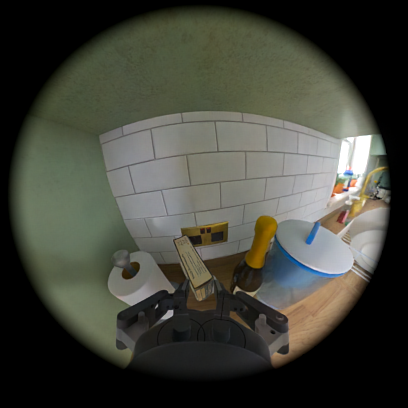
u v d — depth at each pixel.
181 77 0.075
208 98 0.121
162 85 0.082
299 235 0.121
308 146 0.202
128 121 0.142
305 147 0.203
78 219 0.102
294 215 0.290
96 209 0.143
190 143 0.182
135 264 0.149
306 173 0.234
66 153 0.084
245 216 0.256
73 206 0.096
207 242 0.265
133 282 0.106
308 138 0.193
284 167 0.219
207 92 0.106
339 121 0.101
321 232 0.108
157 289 0.127
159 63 0.052
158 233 0.247
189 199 0.222
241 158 0.202
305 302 0.119
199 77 0.077
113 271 0.118
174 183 0.207
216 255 0.302
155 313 0.054
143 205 0.216
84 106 0.065
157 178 0.199
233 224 0.261
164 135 0.171
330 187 0.278
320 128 0.164
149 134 0.167
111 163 0.174
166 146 0.179
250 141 0.190
